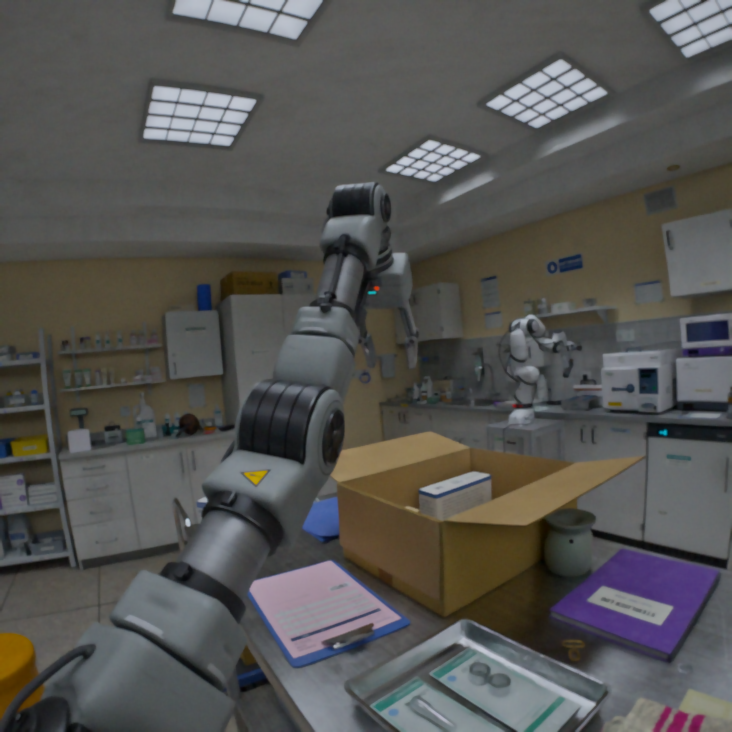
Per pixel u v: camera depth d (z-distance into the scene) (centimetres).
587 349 310.3
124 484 292.3
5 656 117.8
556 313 313.1
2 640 128.0
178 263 370.3
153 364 359.6
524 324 271.1
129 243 310.4
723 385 197.8
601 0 130.4
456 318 424.7
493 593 74.9
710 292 205.2
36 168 235.4
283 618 73.7
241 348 342.2
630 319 276.6
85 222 287.4
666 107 178.2
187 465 315.6
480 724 43.3
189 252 358.6
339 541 109.2
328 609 75.9
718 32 129.5
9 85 152.8
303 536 114.6
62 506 278.9
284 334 360.5
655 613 54.9
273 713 118.7
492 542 75.3
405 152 283.2
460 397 416.3
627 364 239.2
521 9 143.0
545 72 186.3
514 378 276.2
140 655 20.1
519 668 52.6
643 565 70.1
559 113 227.3
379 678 53.6
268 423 37.0
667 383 225.0
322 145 269.1
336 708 49.9
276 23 150.9
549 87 200.3
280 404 37.5
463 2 141.7
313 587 85.0
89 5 121.7
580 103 213.7
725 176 201.0
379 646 63.4
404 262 57.9
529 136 259.4
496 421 330.7
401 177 324.2
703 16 124.4
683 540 201.8
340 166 304.2
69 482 273.1
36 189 249.3
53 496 280.2
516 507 65.4
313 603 78.5
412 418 425.7
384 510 82.4
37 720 16.6
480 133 259.2
